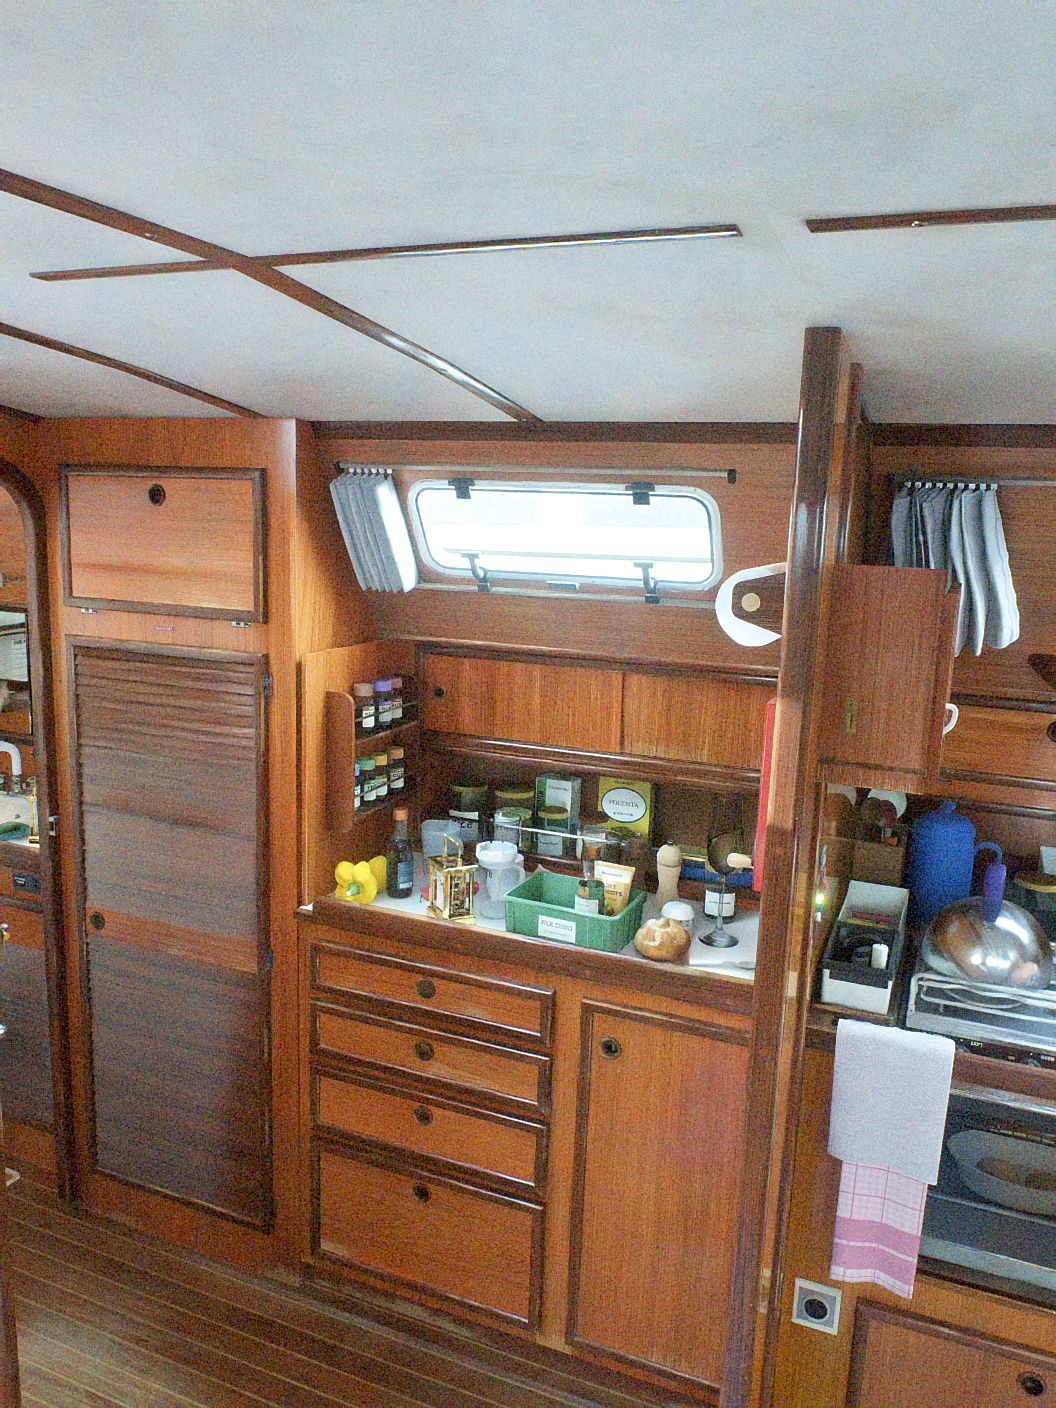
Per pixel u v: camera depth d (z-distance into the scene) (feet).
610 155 2.502
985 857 8.104
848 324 3.982
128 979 7.972
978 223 2.896
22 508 7.506
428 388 5.684
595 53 1.941
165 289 4.192
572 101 2.176
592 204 2.912
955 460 5.541
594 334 4.404
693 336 4.319
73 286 4.240
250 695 7.141
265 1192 7.712
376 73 2.067
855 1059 5.417
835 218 2.951
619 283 3.702
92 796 7.822
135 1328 7.363
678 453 6.086
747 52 1.912
